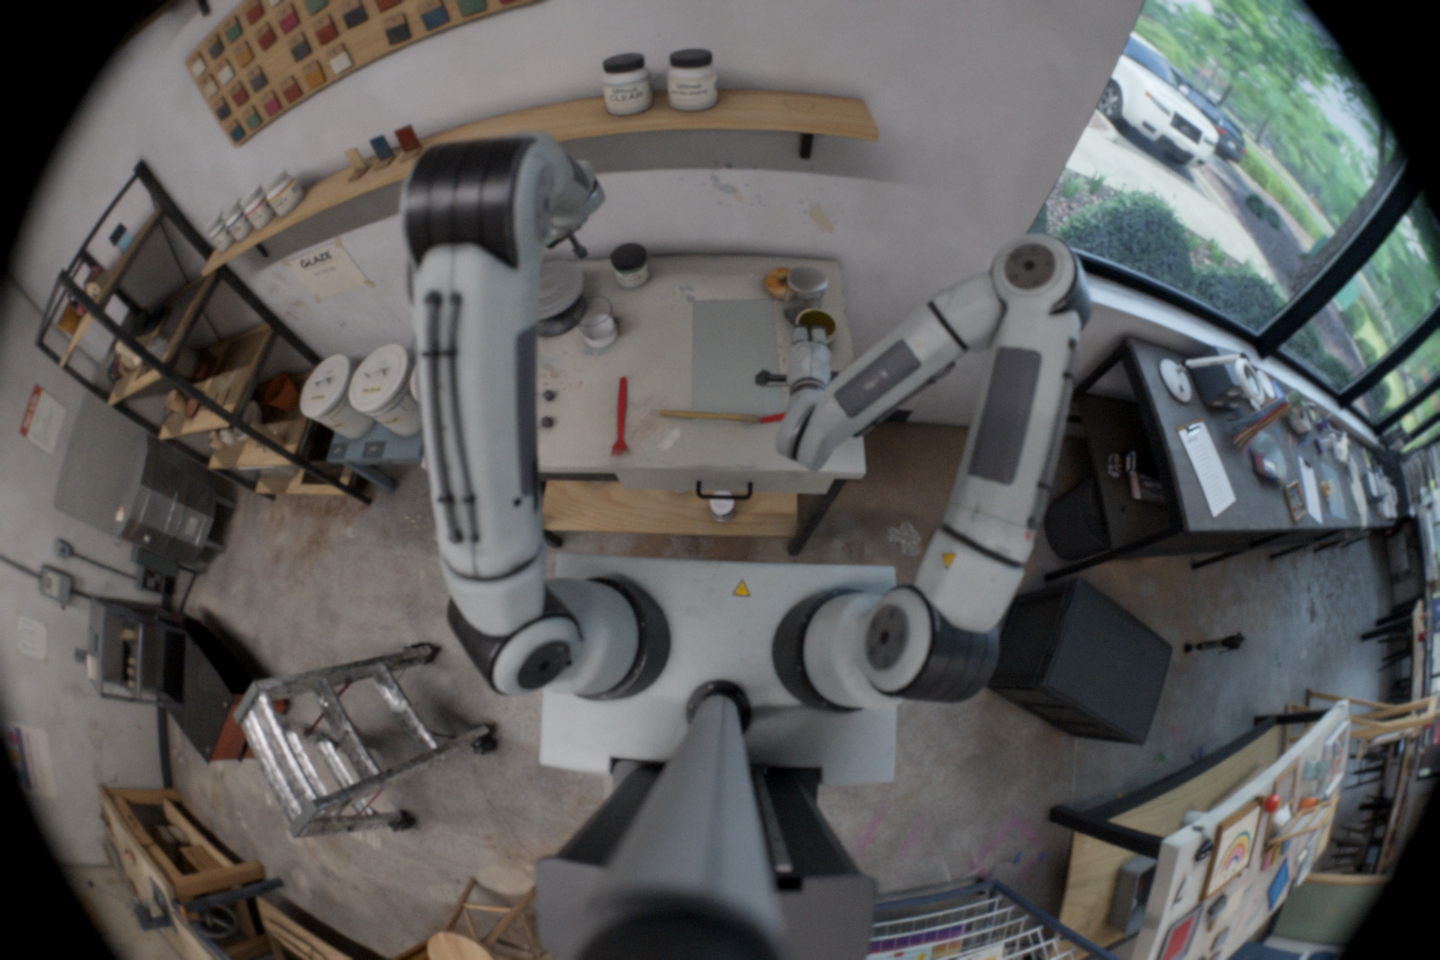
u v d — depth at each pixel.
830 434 0.579
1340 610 1.443
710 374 0.965
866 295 1.212
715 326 1.008
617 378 0.964
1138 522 1.291
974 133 0.677
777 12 0.495
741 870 0.095
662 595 0.645
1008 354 0.377
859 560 1.707
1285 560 1.639
